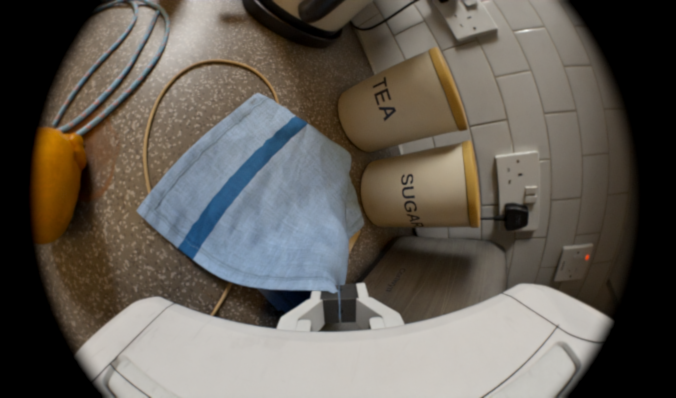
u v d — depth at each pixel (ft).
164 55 0.256
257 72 0.479
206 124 0.386
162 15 0.192
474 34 0.504
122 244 0.212
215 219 0.394
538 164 0.535
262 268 0.379
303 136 0.572
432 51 0.419
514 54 0.417
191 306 0.315
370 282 0.680
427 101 0.485
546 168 0.514
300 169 0.584
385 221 0.781
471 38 0.543
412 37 0.766
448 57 0.695
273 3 0.406
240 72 0.446
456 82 0.737
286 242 0.484
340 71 0.795
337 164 0.650
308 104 0.640
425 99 0.485
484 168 0.806
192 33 0.301
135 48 0.173
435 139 0.966
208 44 0.352
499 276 0.419
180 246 0.318
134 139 0.242
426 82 0.453
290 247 0.464
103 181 0.180
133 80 0.205
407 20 0.720
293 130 0.547
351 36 0.922
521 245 0.715
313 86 0.662
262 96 0.472
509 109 0.584
